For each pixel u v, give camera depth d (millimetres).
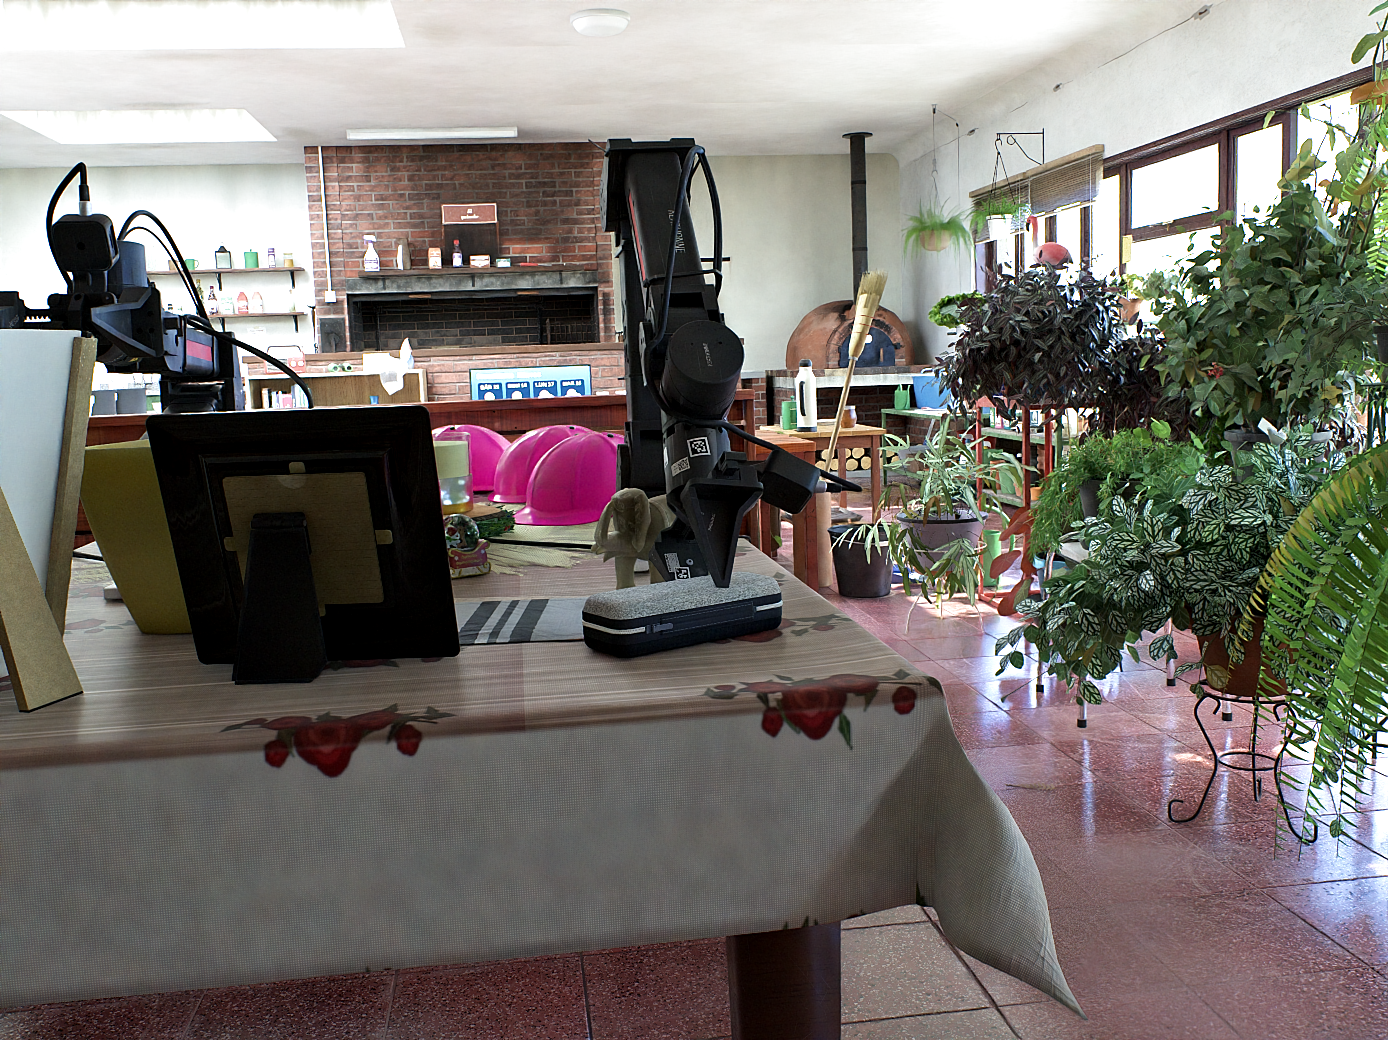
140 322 1127
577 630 1047
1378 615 1546
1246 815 2664
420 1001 2014
